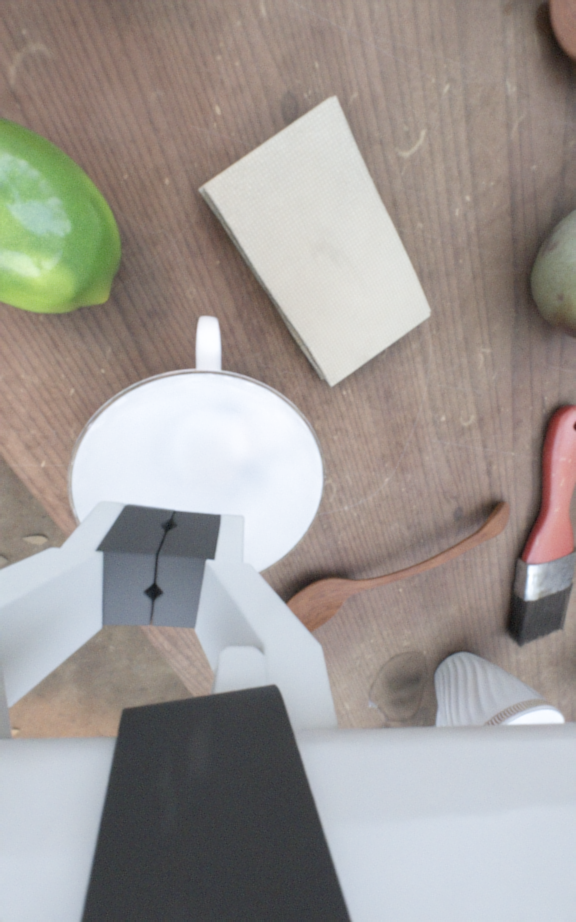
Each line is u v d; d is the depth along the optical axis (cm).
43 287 10.5
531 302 20.3
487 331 20.1
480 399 21.5
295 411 11.6
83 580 5.1
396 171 16.0
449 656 29.3
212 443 17.3
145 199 13.9
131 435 13.8
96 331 14.9
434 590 26.1
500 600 28.7
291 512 14.5
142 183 13.7
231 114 13.8
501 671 26.6
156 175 13.7
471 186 17.2
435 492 23.0
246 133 14.1
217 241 15.0
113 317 14.9
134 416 13.0
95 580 5.4
